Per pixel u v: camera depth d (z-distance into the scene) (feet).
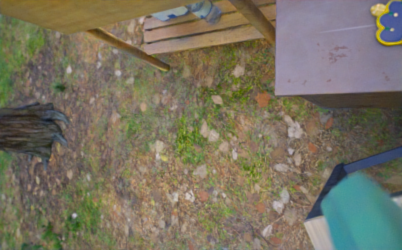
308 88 1.678
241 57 4.920
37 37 8.413
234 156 4.973
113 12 3.000
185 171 5.531
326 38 1.628
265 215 4.672
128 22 6.397
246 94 4.868
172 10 4.394
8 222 9.223
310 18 1.675
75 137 7.389
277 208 4.564
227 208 5.045
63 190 7.650
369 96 2.157
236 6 2.927
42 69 8.250
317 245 1.593
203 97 5.322
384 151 3.506
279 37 1.773
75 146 7.389
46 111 7.762
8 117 7.005
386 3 1.475
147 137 6.072
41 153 7.794
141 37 6.184
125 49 4.567
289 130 4.472
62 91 7.608
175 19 4.750
